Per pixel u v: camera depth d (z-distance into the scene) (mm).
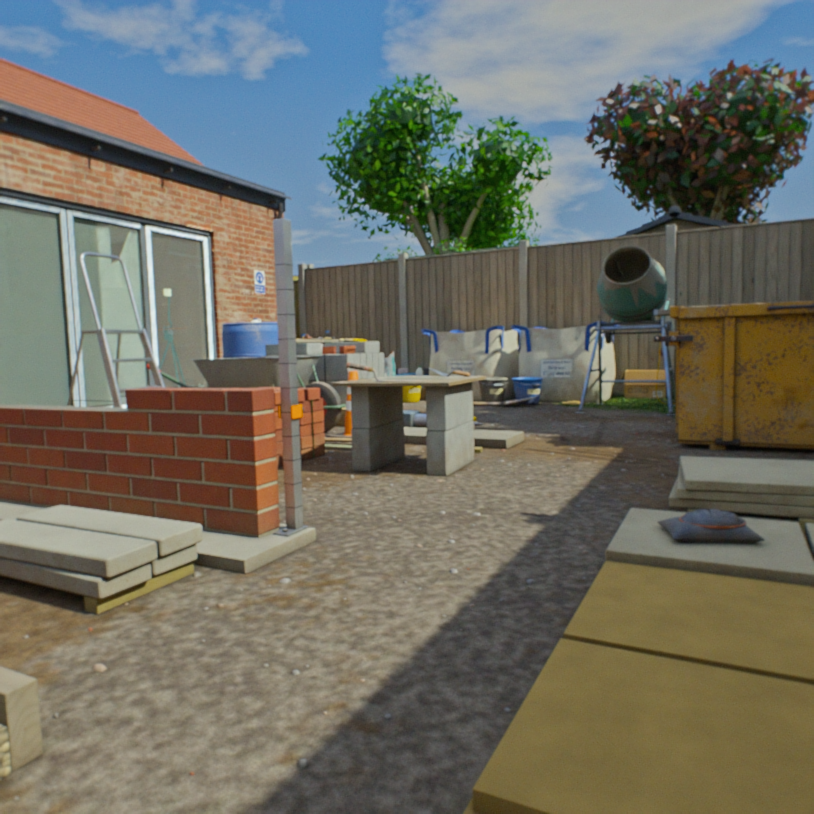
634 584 1402
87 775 911
